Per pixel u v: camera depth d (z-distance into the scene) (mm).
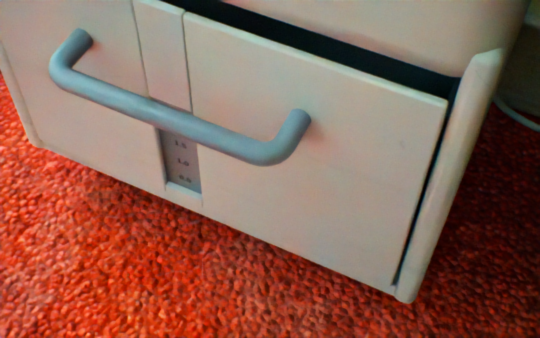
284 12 346
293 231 487
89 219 575
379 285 499
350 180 417
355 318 526
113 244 562
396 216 422
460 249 560
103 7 402
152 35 400
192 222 574
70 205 583
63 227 571
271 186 459
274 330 520
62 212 579
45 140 554
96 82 401
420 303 533
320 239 479
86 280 543
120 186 594
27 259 554
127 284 541
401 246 443
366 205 428
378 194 414
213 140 380
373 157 392
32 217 576
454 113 346
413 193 399
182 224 572
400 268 498
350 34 337
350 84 358
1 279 544
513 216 577
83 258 554
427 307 531
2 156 612
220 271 548
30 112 531
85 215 577
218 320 524
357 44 343
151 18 390
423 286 541
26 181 597
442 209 402
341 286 541
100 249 559
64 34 438
